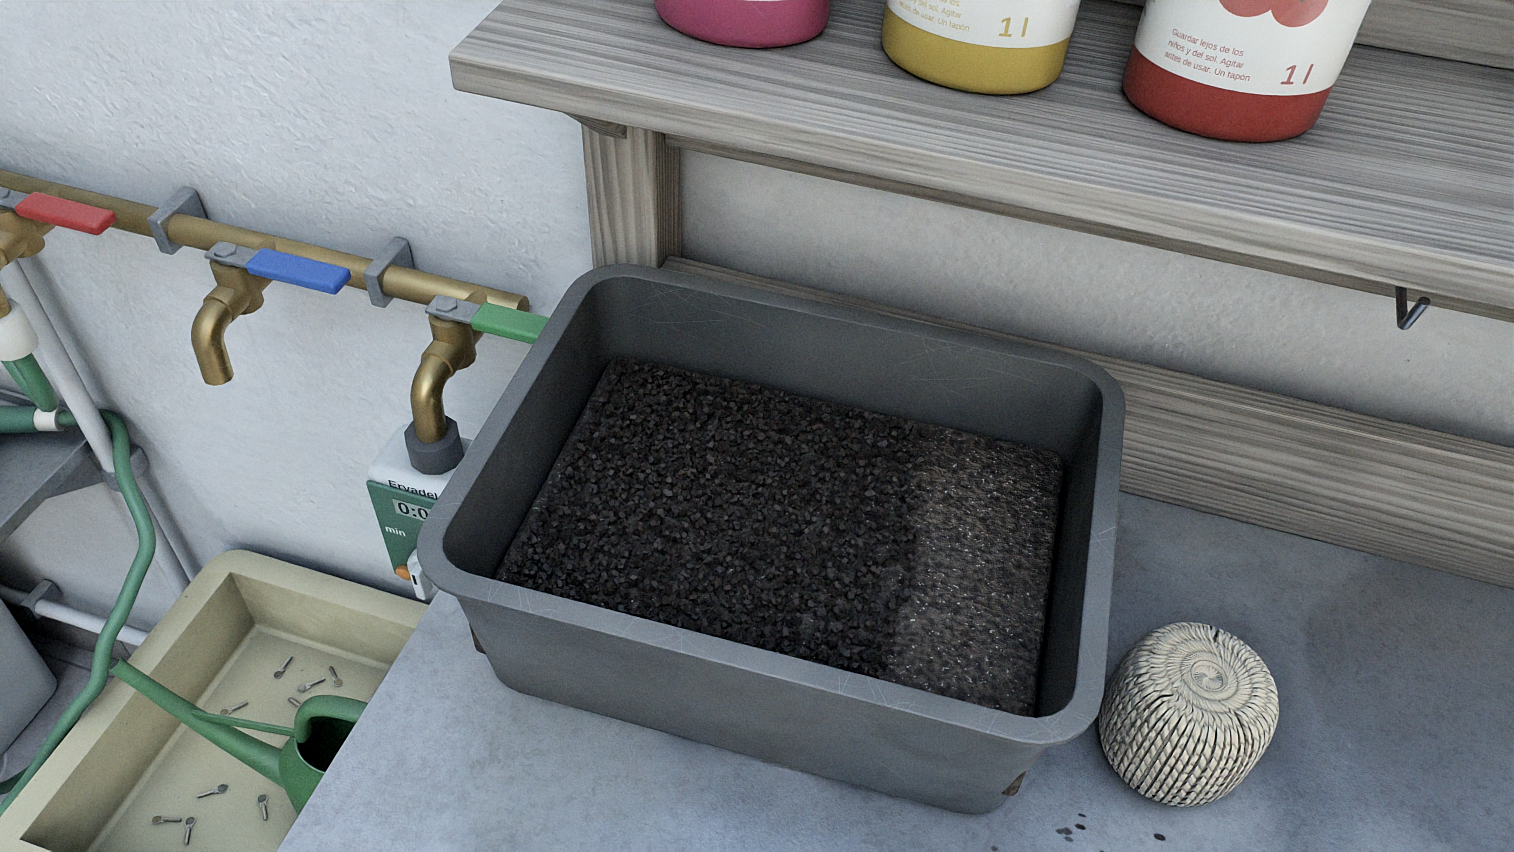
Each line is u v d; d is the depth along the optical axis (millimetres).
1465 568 681
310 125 800
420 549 528
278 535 1223
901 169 465
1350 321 658
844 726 526
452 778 574
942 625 578
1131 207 445
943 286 729
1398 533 678
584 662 551
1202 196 440
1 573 1529
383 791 568
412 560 834
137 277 983
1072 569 566
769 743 563
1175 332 700
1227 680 544
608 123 616
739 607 581
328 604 1196
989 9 456
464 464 565
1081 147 461
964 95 485
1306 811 578
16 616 1587
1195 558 686
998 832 565
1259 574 680
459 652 624
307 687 1230
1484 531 658
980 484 644
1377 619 660
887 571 600
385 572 1207
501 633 551
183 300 986
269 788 1153
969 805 555
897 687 487
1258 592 671
